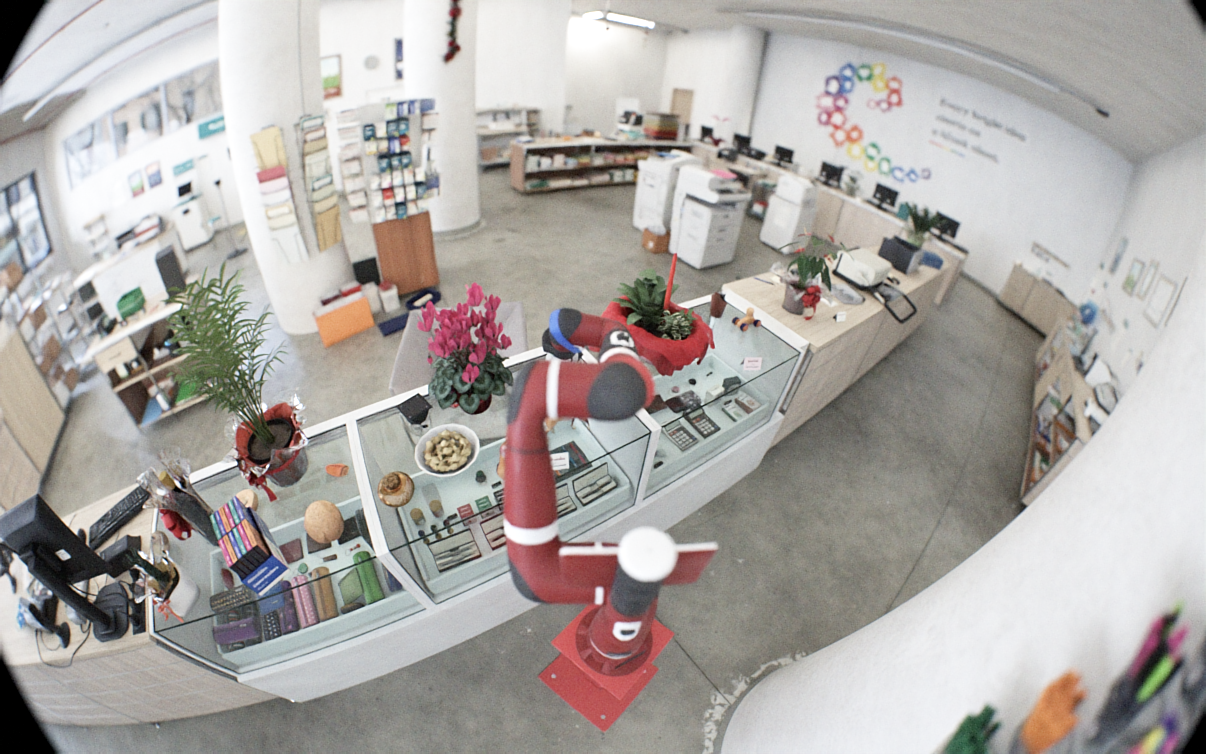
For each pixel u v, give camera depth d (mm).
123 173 2891
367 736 1018
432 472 1058
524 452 670
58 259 2081
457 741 1112
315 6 1665
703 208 4177
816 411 2698
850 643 875
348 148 2504
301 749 848
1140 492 183
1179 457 126
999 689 275
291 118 2004
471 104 4016
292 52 1702
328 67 4837
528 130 7571
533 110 7899
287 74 1773
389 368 2805
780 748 762
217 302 607
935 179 6364
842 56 6780
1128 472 219
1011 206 5127
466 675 1354
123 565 503
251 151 1923
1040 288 4820
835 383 2599
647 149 7404
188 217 4230
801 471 2425
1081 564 247
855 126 7402
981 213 5760
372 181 2667
